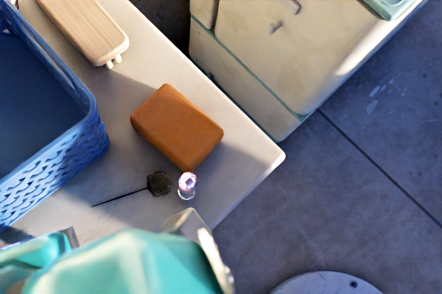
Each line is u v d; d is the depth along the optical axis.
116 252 0.117
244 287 1.211
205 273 0.124
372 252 1.283
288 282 1.184
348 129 1.393
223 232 1.249
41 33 0.461
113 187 0.422
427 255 1.300
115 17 0.477
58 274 0.115
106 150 0.430
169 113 0.414
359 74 1.458
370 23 0.608
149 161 0.434
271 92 1.016
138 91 0.455
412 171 1.376
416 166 1.383
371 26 0.612
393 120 1.422
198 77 0.468
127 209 0.418
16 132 0.420
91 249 0.122
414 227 1.322
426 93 1.467
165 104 0.416
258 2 0.786
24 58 0.443
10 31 0.439
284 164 1.332
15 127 0.421
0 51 0.443
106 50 0.423
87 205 0.414
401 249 1.296
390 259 1.283
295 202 1.300
